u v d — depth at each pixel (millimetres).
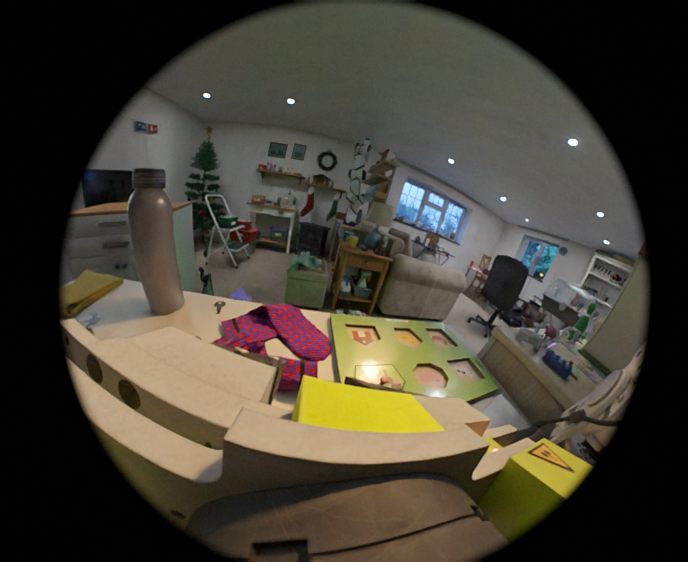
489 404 203
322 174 2430
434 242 2848
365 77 835
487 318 2603
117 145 599
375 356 258
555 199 1297
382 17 319
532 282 2802
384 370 237
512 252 3331
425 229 3435
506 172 1460
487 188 2205
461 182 2498
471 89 637
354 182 1704
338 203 2807
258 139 2022
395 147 2098
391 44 488
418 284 1611
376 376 224
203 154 1532
